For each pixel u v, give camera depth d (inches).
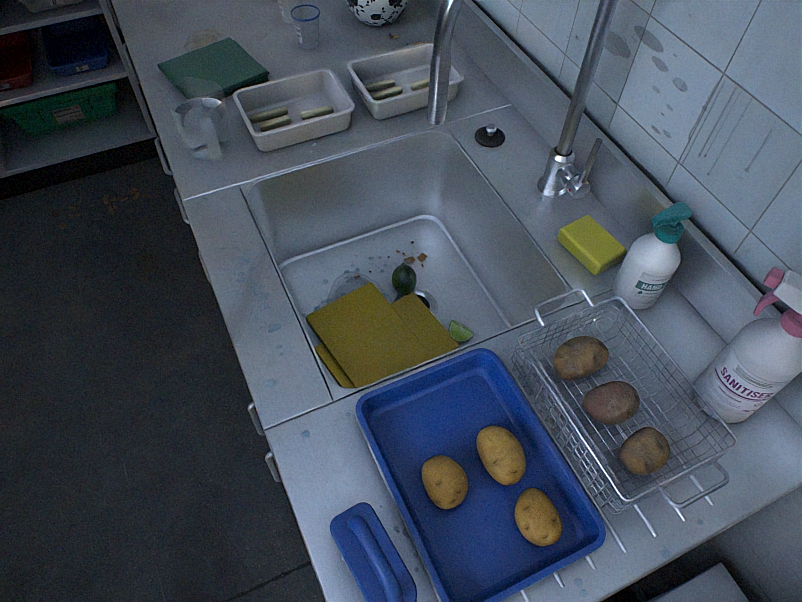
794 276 25.73
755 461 31.07
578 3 38.53
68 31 87.04
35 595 58.60
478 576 27.38
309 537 28.46
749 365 28.45
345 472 30.30
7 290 79.48
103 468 66.04
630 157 39.43
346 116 44.13
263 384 33.03
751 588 42.92
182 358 74.17
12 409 69.79
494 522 28.78
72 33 87.03
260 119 45.39
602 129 41.03
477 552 27.98
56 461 66.36
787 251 30.67
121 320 77.16
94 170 91.80
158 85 48.08
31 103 83.70
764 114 29.25
